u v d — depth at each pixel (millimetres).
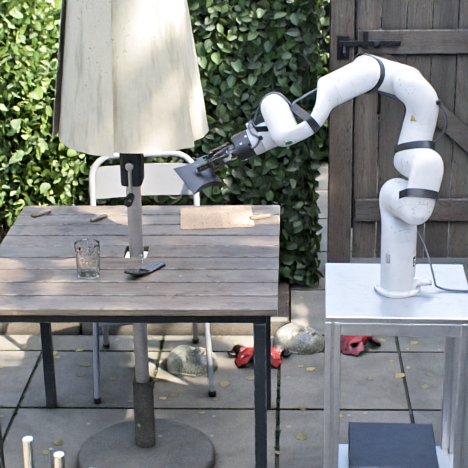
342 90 3131
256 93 4956
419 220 3134
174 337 4788
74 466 3886
